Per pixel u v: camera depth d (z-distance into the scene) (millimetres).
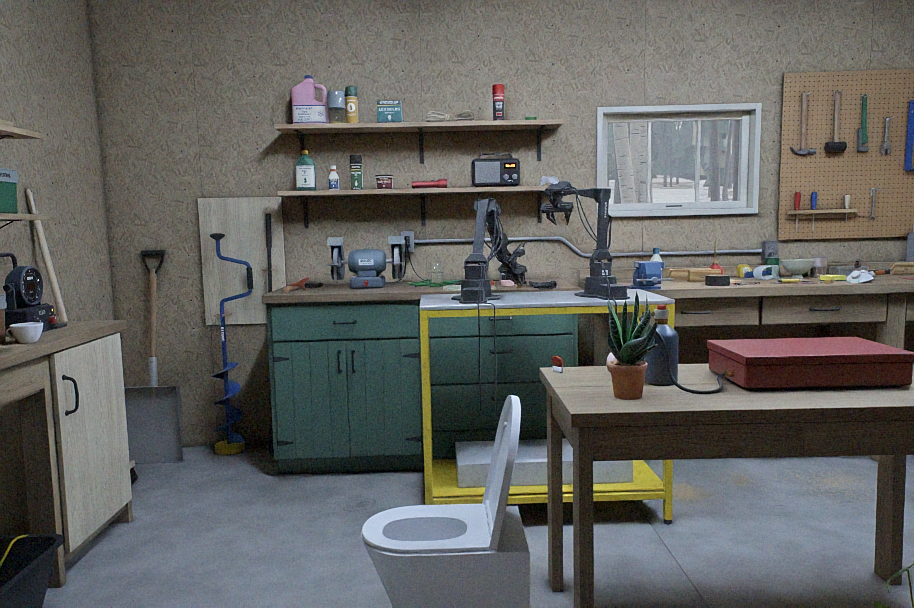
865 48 3958
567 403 1947
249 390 4096
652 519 2978
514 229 4025
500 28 3899
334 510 3142
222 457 3911
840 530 2855
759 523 2926
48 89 3430
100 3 3839
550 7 3893
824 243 4075
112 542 2889
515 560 1960
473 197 3999
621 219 4033
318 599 2402
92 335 2740
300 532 2927
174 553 2773
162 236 3985
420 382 3509
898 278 3707
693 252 4043
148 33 3861
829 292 3438
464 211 4007
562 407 1975
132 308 4027
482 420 3518
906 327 4142
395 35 3890
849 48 3955
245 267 3995
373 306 3440
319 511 3136
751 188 4043
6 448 2518
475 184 3854
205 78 3894
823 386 2041
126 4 3842
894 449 1878
